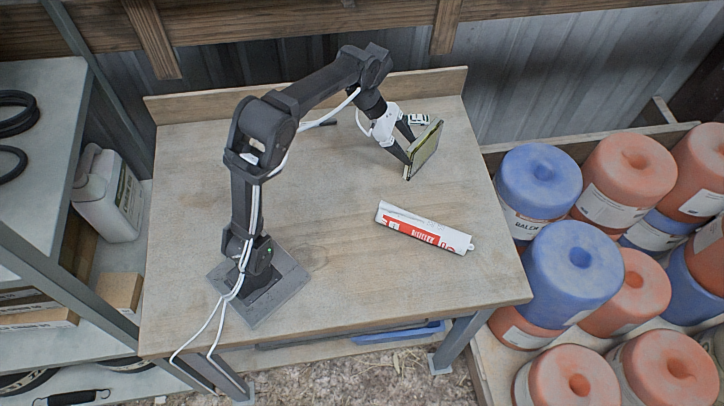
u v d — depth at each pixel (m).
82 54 0.997
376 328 1.174
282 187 1.152
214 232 1.083
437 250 1.071
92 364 1.655
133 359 1.526
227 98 1.199
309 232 1.088
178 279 1.022
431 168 1.191
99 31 1.018
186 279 1.022
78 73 1.007
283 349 1.577
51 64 1.019
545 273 1.245
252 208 0.760
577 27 1.483
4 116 0.940
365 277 1.033
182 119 1.237
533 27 1.477
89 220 1.209
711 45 1.651
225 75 1.431
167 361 1.278
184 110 1.211
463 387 1.735
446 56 1.501
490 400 1.600
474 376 1.698
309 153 1.208
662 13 1.495
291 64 1.431
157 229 1.084
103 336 1.192
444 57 1.504
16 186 0.855
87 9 0.971
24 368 1.149
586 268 1.256
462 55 1.508
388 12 1.092
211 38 1.077
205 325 0.964
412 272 1.041
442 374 1.757
